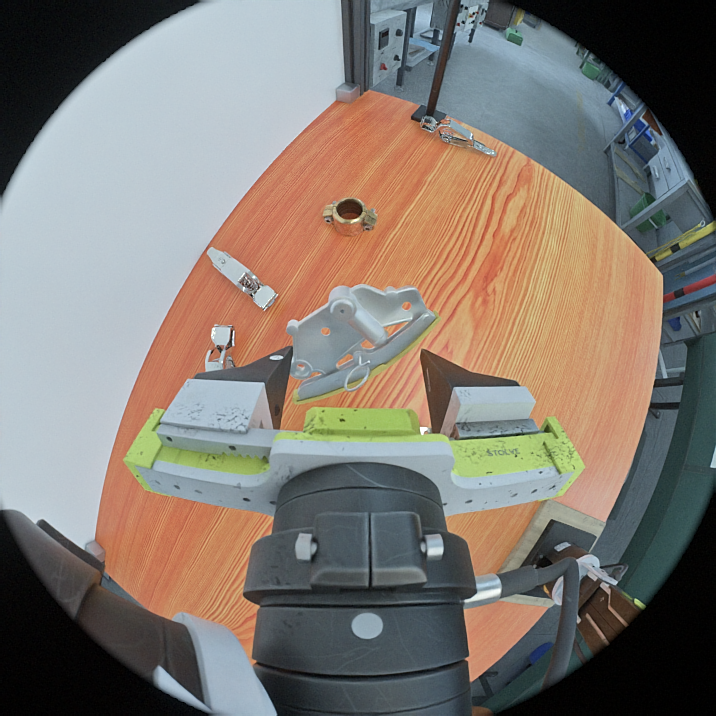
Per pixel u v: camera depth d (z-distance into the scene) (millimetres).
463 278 409
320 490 71
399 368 394
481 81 1472
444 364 149
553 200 429
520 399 112
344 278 411
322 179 434
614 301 402
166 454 94
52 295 188
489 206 425
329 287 409
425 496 73
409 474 77
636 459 1090
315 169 438
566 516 344
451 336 398
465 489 88
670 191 612
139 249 291
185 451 97
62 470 261
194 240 386
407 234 418
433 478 83
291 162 441
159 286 364
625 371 385
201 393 110
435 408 143
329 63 354
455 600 51
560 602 226
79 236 193
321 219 424
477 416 113
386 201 427
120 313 310
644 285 406
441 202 426
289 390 393
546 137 1386
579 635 482
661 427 1119
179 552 360
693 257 697
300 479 78
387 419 86
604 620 122
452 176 433
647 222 981
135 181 225
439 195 428
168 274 370
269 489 87
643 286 406
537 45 1725
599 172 1356
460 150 442
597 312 400
